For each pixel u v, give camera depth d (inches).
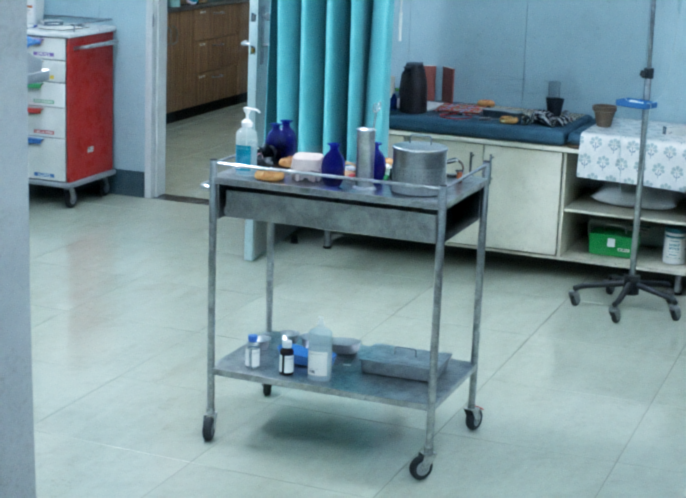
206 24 427.72
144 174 318.95
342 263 270.79
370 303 245.61
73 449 177.72
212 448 180.14
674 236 259.18
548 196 260.86
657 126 266.95
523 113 275.30
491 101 282.32
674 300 240.35
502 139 261.63
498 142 261.54
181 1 420.78
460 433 188.36
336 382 177.70
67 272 257.42
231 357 185.47
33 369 206.00
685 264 260.95
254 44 259.05
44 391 197.37
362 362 181.14
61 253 270.19
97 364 209.48
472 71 286.29
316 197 177.03
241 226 296.70
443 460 179.18
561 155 258.30
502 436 187.78
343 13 239.53
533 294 254.81
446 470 176.09
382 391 175.13
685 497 169.87
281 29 241.67
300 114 243.34
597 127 262.55
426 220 168.21
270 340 189.20
